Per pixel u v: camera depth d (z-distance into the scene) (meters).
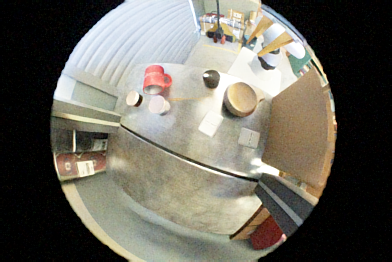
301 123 0.114
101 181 0.367
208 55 1.170
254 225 0.244
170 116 0.341
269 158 0.231
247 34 0.807
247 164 0.290
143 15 0.227
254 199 0.269
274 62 0.247
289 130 0.163
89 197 0.167
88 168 0.271
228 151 0.304
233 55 1.111
